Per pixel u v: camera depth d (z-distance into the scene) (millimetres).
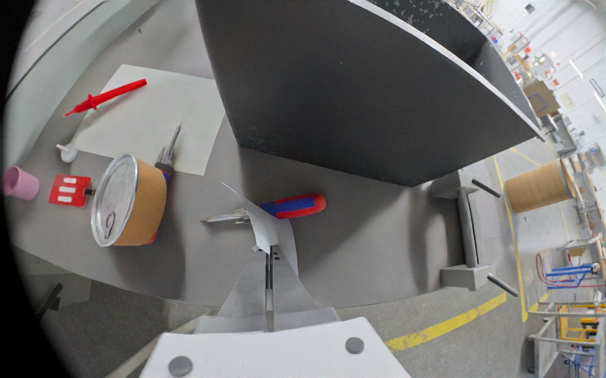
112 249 149
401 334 1053
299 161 347
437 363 1039
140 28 272
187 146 263
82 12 129
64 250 101
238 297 69
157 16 304
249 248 256
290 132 256
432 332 1143
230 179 282
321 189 352
